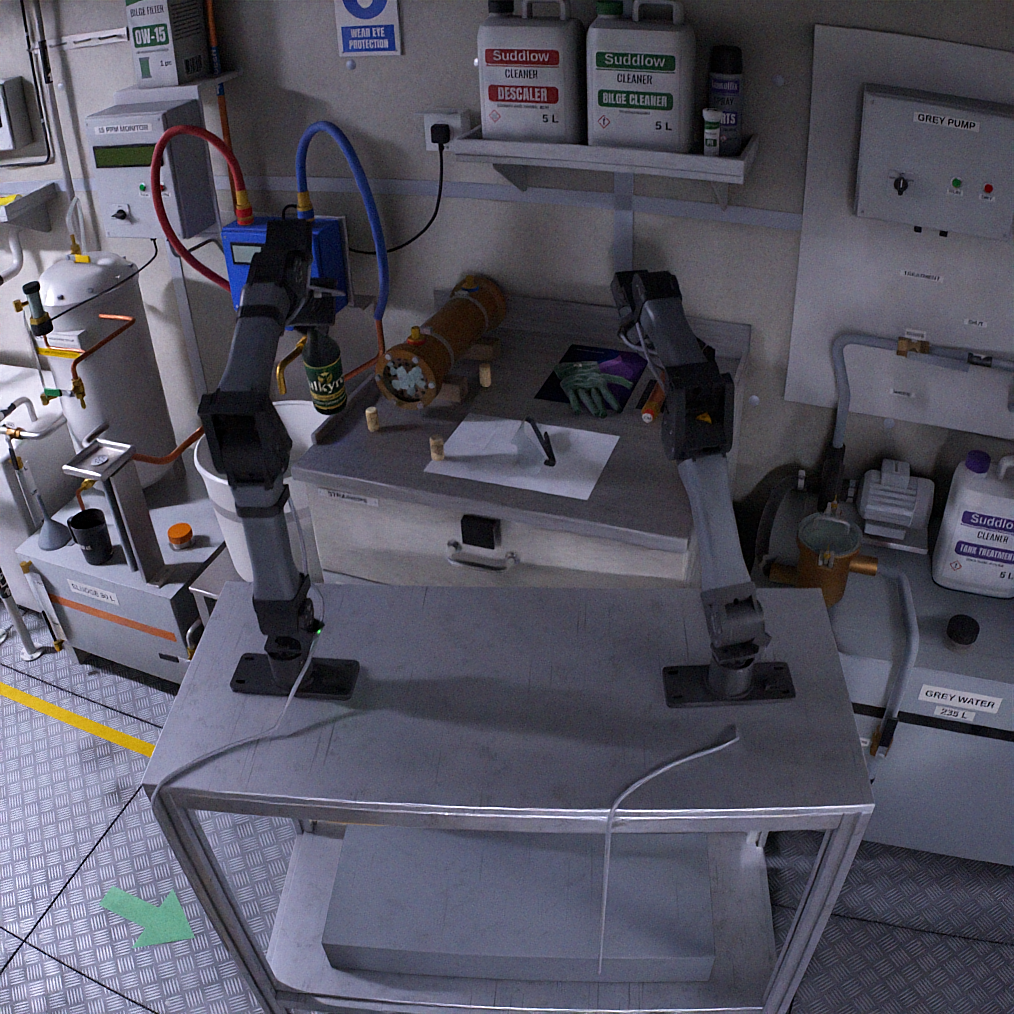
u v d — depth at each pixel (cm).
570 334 209.5
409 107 192.7
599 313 204.0
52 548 232.7
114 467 203.2
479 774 123.5
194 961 181.9
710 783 120.1
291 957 168.5
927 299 174.8
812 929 135.3
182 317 248.5
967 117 142.8
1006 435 183.6
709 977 160.3
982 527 168.8
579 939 160.3
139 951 183.2
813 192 171.8
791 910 187.4
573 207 193.5
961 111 142.6
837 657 137.3
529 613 149.1
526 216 198.4
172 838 130.3
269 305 119.8
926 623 172.5
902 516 187.4
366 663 141.3
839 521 168.5
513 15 164.0
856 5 149.5
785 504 206.0
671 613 147.5
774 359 196.6
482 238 205.0
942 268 170.1
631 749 125.7
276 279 121.5
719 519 128.7
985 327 172.9
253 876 200.6
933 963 172.1
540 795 120.2
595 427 177.6
